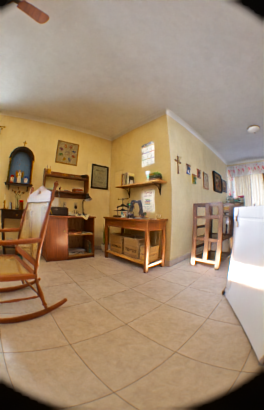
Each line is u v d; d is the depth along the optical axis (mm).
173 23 781
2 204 2087
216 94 1765
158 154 2528
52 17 635
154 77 1661
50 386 226
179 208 2403
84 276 1777
